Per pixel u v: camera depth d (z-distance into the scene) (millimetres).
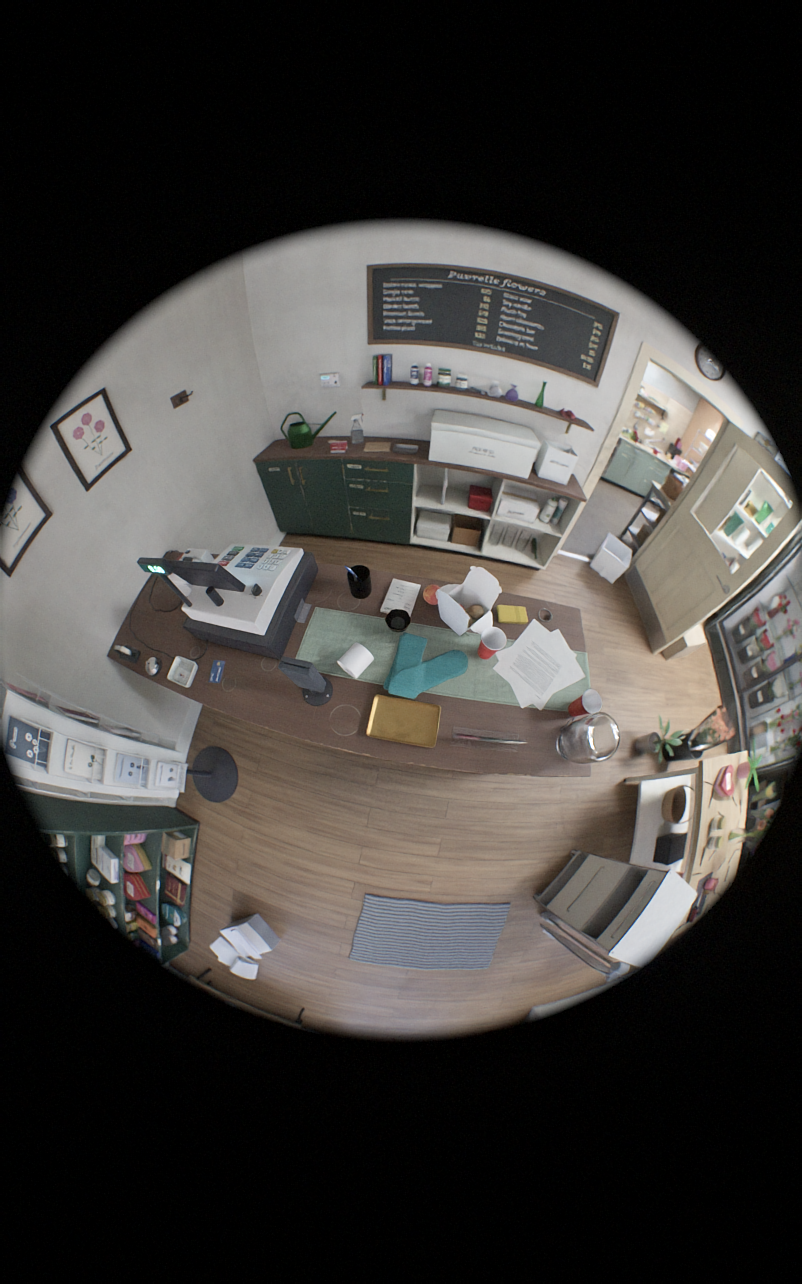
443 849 1282
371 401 1514
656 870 533
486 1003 560
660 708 1666
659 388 1947
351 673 816
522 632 946
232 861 1136
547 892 1003
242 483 1651
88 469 502
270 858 1190
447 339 1031
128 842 667
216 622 793
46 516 369
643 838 1022
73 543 557
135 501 843
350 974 763
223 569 615
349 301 828
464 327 935
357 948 893
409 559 2320
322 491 1909
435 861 1244
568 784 1448
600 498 3138
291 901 1049
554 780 1469
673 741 1243
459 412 1499
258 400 1423
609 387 980
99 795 664
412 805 1421
